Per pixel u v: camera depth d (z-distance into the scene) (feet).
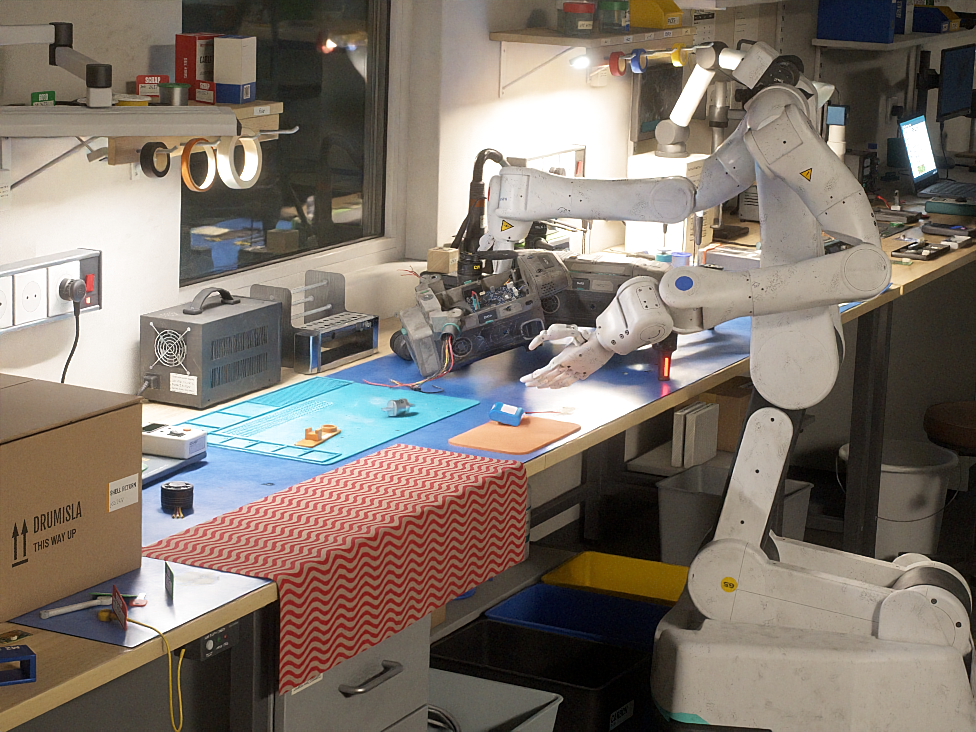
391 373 14.843
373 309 16.485
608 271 15.656
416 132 17.117
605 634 16.685
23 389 10.576
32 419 10.036
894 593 13.966
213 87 13.147
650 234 19.696
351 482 12.238
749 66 13.742
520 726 13.537
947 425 18.382
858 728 13.760
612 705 15.032
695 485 19.017
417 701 12.191
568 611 16.792
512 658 15.970
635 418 14.088
